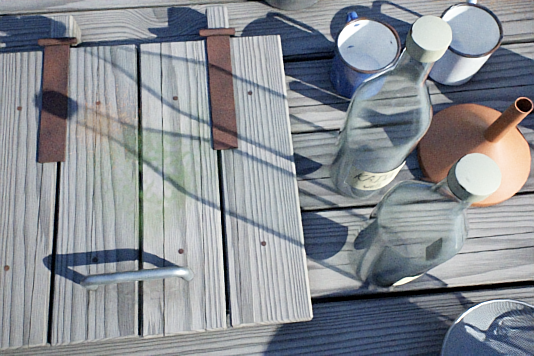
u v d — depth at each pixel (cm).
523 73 76.6
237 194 64.6
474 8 71.4
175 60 71.1
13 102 68.5
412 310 64.7
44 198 64.0
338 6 80.3
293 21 79.3
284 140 67.2
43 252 61.8
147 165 65.7
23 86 69.3
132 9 79.6
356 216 68.8
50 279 61.1
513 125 60.5
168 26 78.6
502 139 65.6
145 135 67.2
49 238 62.4
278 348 62.9
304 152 71.9
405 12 80.1
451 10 71.4
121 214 63.5
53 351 62.5
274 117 68.4
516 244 67.8
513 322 64.4
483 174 36.8
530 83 76.1
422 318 64.4
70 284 60.5
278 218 63.6
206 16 74.7
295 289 60.6
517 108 57.7
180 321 59.2
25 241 62.2
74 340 58.4
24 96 68.8
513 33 79.0
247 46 72.1
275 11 79.9
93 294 60.2
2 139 66.6
